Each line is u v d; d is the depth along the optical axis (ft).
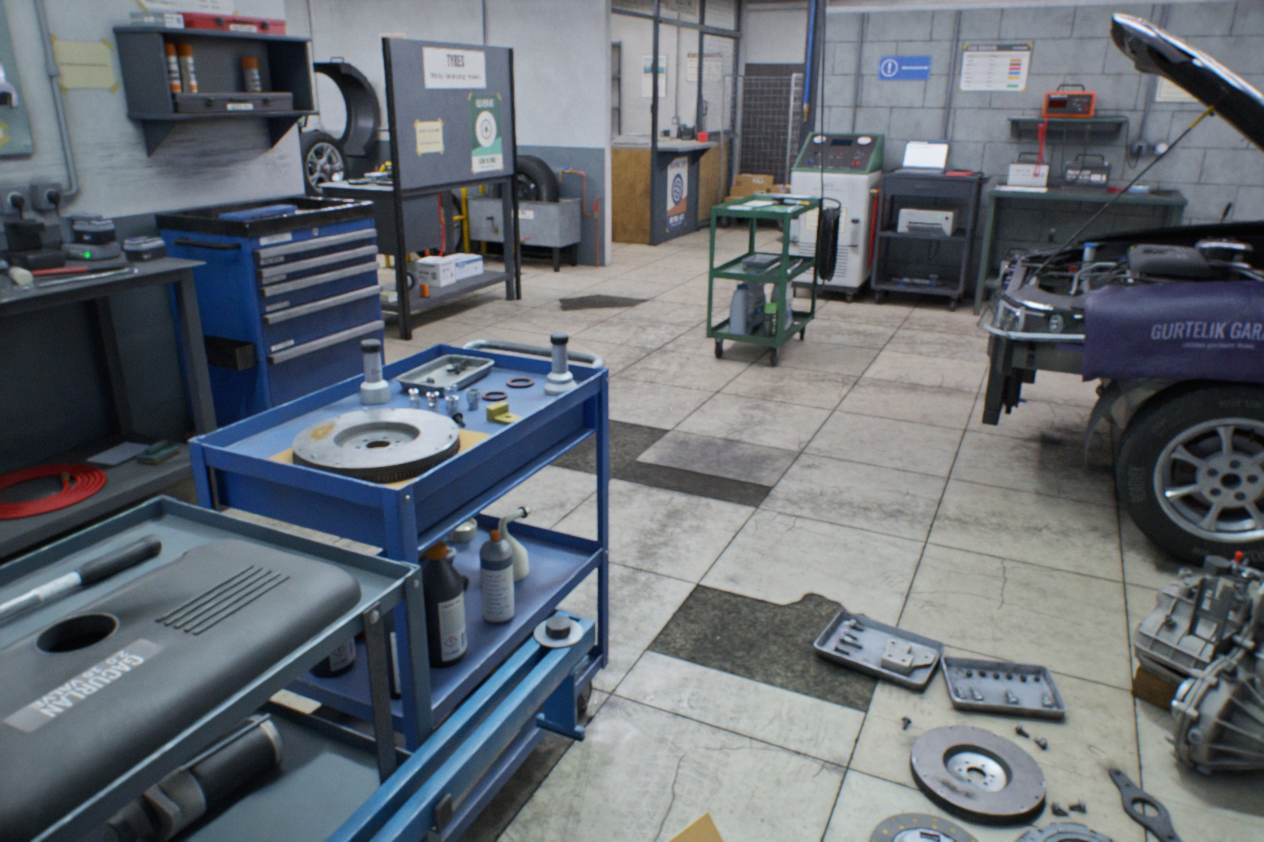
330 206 12.656
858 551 9.806
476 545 7.009
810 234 21.116
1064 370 10.463
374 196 17.348
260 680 3.079
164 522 4.410
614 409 14.132
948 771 6.565
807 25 21.751
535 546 7.000
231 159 12.100
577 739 4.917
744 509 10.774
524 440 5.624
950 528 10.340
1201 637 6.743
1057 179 20.430
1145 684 7.377
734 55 32.819
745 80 33.637
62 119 9.944
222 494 5.179
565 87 24.488
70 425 10.608
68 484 9.471
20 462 10.143
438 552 5.350
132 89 10.539
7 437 9.973
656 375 15.841
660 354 17.109
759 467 11.984
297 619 3.445
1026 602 8.845
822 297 21.975
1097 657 7.988
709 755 6.774
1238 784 6.526
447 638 5.457
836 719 7.173
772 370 16.173
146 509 4.381
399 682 5.180
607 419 6.439
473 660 5.594
